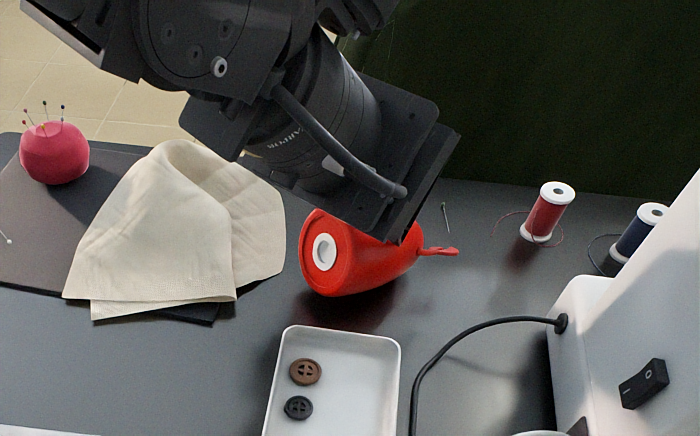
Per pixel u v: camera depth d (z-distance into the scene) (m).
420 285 0.480
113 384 0.432
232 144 0.257
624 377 0.320
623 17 0.521
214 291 0.459
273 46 0.215
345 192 0.333
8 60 2.127
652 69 0.542
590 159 0.612
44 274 0.490
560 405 0.392
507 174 0.644
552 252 0.498
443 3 0.523
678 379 0.274
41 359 0.446
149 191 0.489
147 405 0.421
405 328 0.456
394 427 0.388
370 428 0.405
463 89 0.584
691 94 0.545
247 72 0.216
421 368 0.434
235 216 0.522
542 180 0.640
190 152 0.523
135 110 1.932
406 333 0.453
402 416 0.412
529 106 0.590
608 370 0.338
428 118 0.305
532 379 0.427
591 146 0.603
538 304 0.467
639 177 0.609
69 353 0.448
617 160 0.605
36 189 0.552
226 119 0.257
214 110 0.259
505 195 0.540
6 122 1.909
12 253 0.504
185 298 0.463
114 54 0.185
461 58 0.562
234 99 0.233
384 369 0.432
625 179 0.615
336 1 0.236
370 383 0.425
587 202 0.533
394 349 0.431
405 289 0.478
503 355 0.439
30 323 0.466
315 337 0.444
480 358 0.438
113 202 0.523
